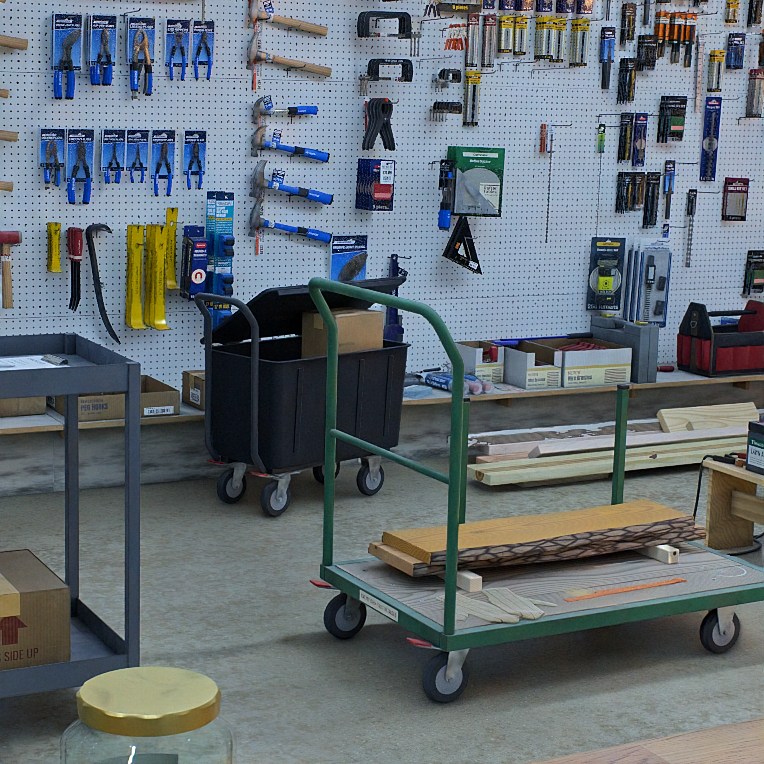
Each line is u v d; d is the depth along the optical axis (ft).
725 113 24.539
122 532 17.994
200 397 20.185
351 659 14.216
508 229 23.139
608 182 23.782
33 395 11.760
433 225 22.577
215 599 15.758
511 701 13.345
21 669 12.059
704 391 23.965
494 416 22.369
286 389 18.387
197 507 19.139
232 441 18.937
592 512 15.500
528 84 22.919
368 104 21.556
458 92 22.415
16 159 19.805
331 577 14.595
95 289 20.422
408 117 22.129
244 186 21.210
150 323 20.623
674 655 14.549
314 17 21.440
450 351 12.532
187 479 20.443
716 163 24.460
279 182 21.206
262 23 20.919
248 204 21.276
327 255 21.914
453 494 12.757
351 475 20.923
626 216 24.025
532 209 23.266
